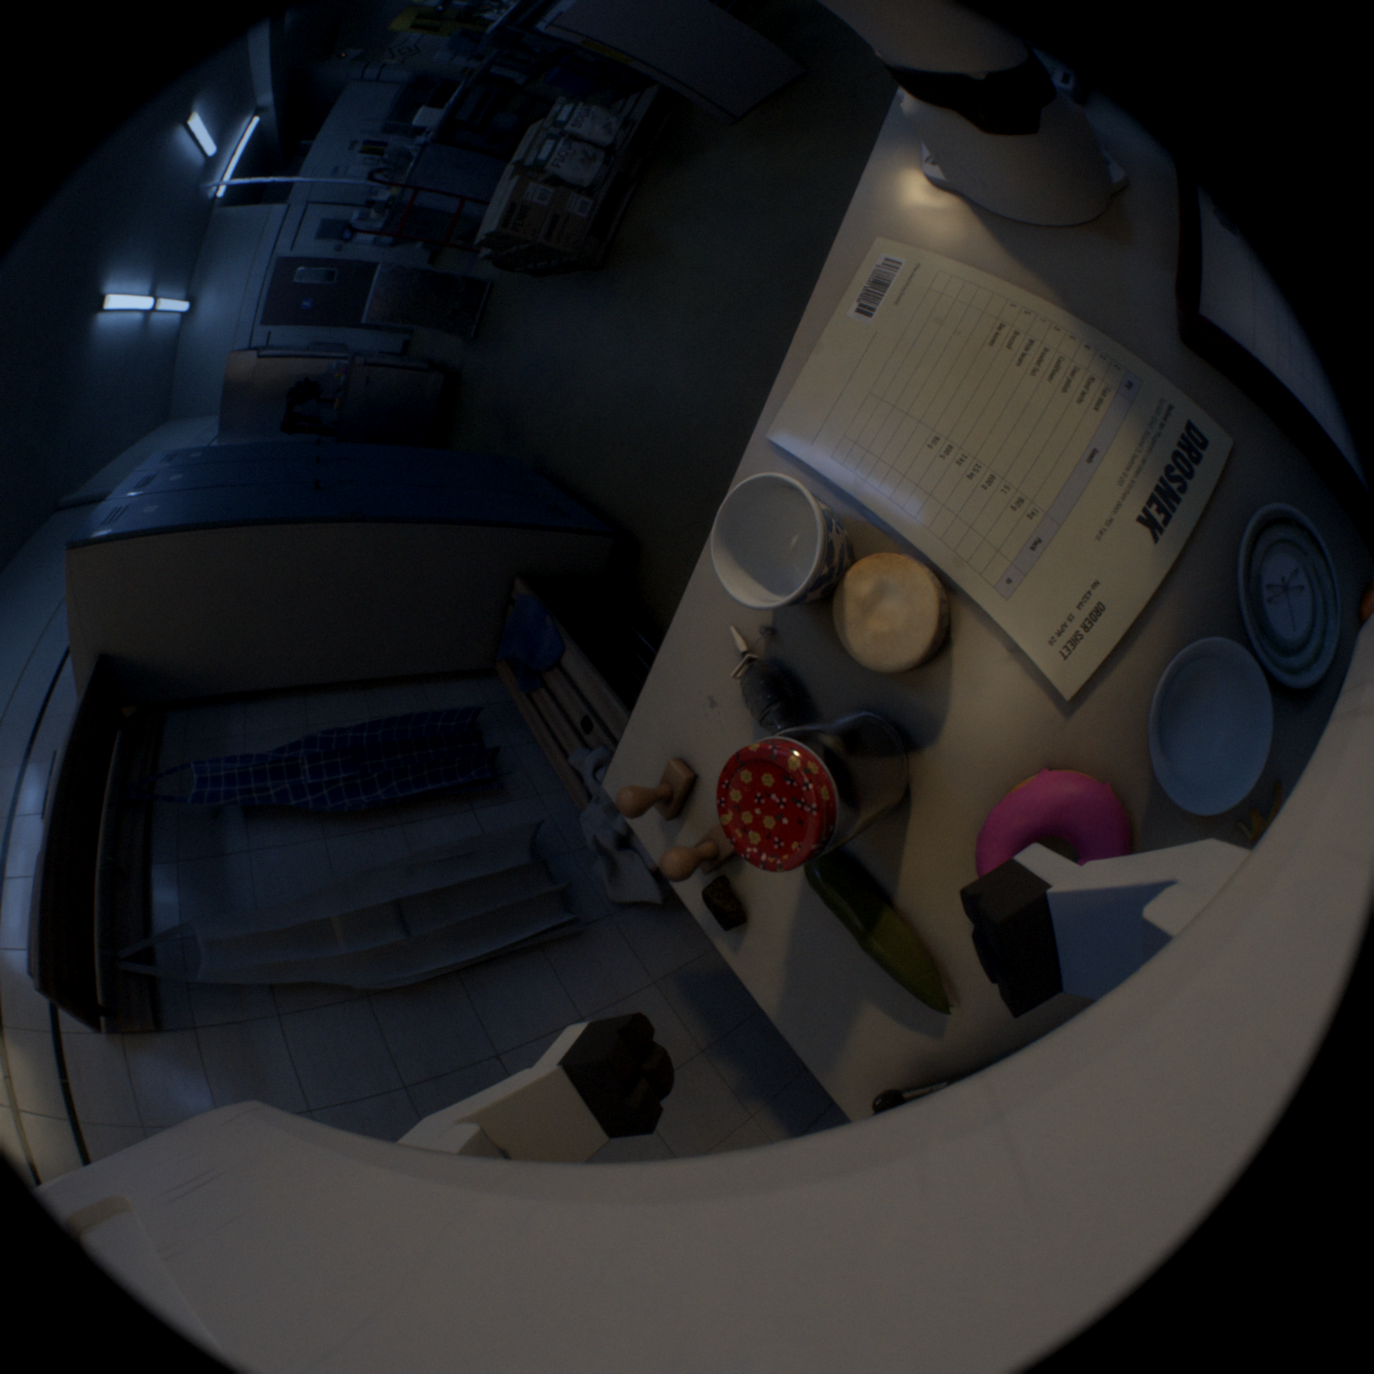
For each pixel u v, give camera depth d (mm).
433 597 1338
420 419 3109
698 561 436
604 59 784
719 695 435
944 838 277
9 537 840
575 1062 62
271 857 875
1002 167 90
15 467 721
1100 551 172
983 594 238
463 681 1611
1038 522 201
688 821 484
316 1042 628
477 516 1274
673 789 472
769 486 294
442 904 936
